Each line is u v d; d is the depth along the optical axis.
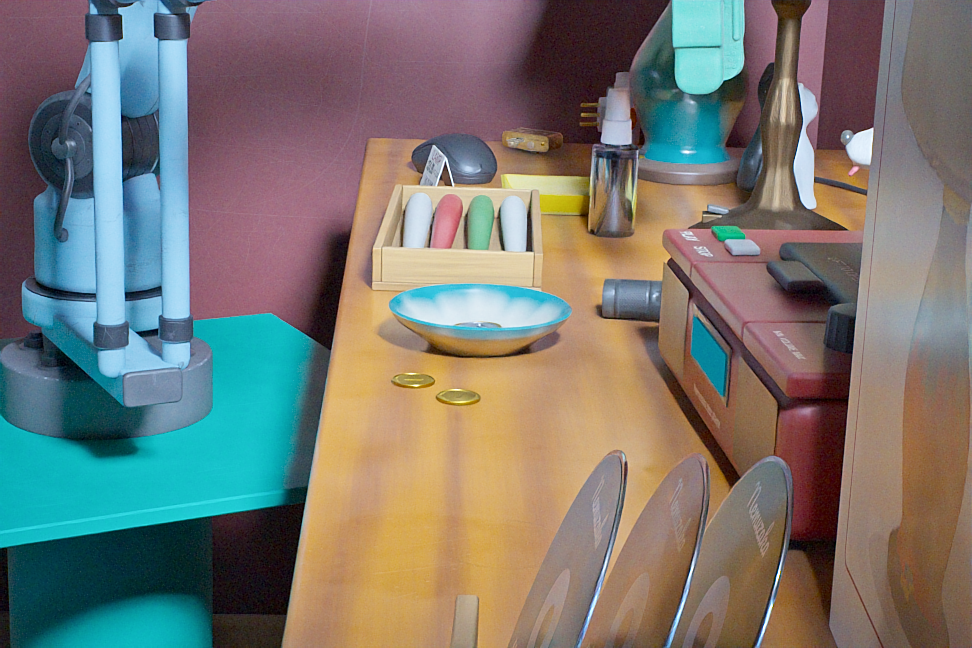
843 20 2.128
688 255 1.006
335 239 2.264
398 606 0.745
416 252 1.247
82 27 2.186
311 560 0.788
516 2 2.195
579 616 0.516
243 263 2.268
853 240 1.055
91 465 1.289
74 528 1.188
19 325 2.279
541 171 1.720
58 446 1.326
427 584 0.767
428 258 1.248
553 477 0.900
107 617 1.381
